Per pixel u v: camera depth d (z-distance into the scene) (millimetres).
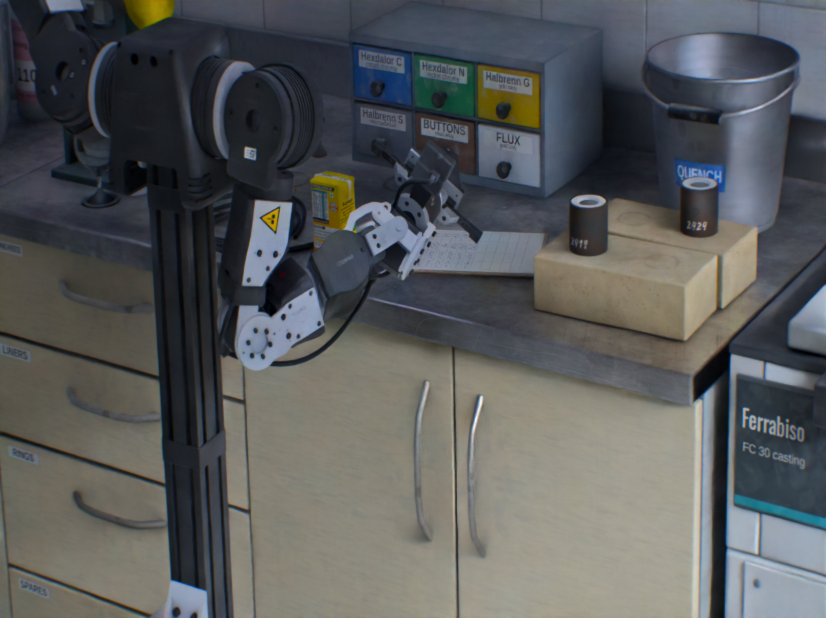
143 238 3064
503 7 3434
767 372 2576
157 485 3181
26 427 3316
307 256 2976
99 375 3192
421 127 3251
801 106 3175
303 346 2943
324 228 2920
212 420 2645
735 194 2955
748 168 2944
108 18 3269
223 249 2505
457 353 2791
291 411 2986
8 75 3699
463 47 3189
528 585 2819
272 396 3000
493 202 3150
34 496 3345
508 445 2781
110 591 3298
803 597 2621
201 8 3803
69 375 3230
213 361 2642
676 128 2954
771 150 2955
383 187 3228
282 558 3067
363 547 2972
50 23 2599
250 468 3060
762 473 2610
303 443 2988
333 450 2959
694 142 2940
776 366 2568
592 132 3273
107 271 3128
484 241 2991
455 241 2995
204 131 2468
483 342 2738
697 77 3109
